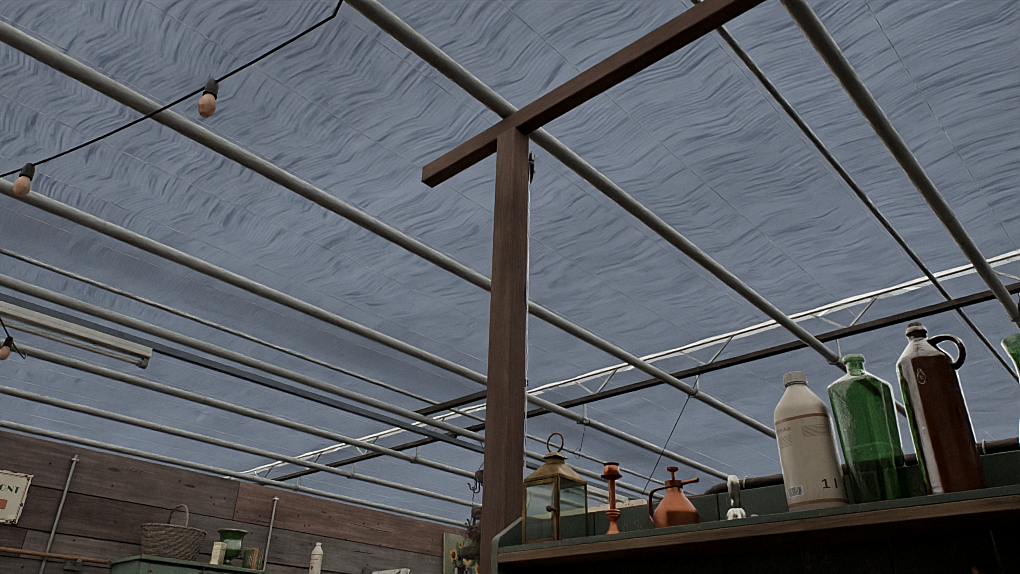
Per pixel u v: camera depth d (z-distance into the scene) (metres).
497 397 1.805
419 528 6.319
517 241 2.015
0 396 5.555
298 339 4.460
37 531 4.277
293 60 2.445
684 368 4.713
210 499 5.074
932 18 2.224
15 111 2.705
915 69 2.415
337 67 2.466
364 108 2.645
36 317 3.688
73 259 3.663
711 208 3.132
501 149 2.177
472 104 2.615
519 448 1.765
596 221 3.245
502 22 2.280
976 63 2.378
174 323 4.296
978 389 4.891
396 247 3.485
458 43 2.359
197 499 5.009
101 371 4.288
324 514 5.687
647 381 4.519
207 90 1.991
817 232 3.277
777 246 3.395
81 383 5.245
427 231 3.362
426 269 3.660
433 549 6.361
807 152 2.793
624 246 3.419
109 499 4.678
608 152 2.820
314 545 5.544
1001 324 4.035
